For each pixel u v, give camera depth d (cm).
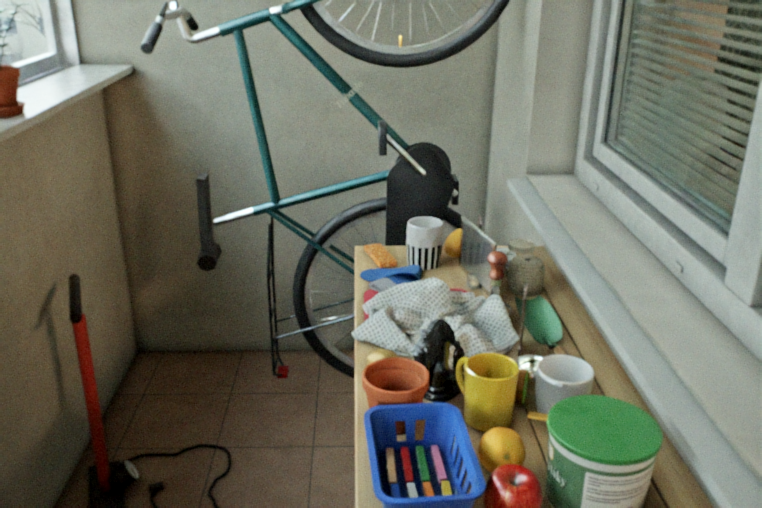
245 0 232.6
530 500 89.2
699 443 92.1
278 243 264.7
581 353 132.6
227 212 259.6
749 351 111.5
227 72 241.0
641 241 153.1
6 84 159.7
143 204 257.5
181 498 204.7
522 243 162.0
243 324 276.9
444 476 98.5
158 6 232.5
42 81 206.1
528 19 197.2
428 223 170.0
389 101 246.3
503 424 109.6
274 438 230.4
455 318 134.7
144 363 271.5
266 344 280.5
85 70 225.7
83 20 233.4
